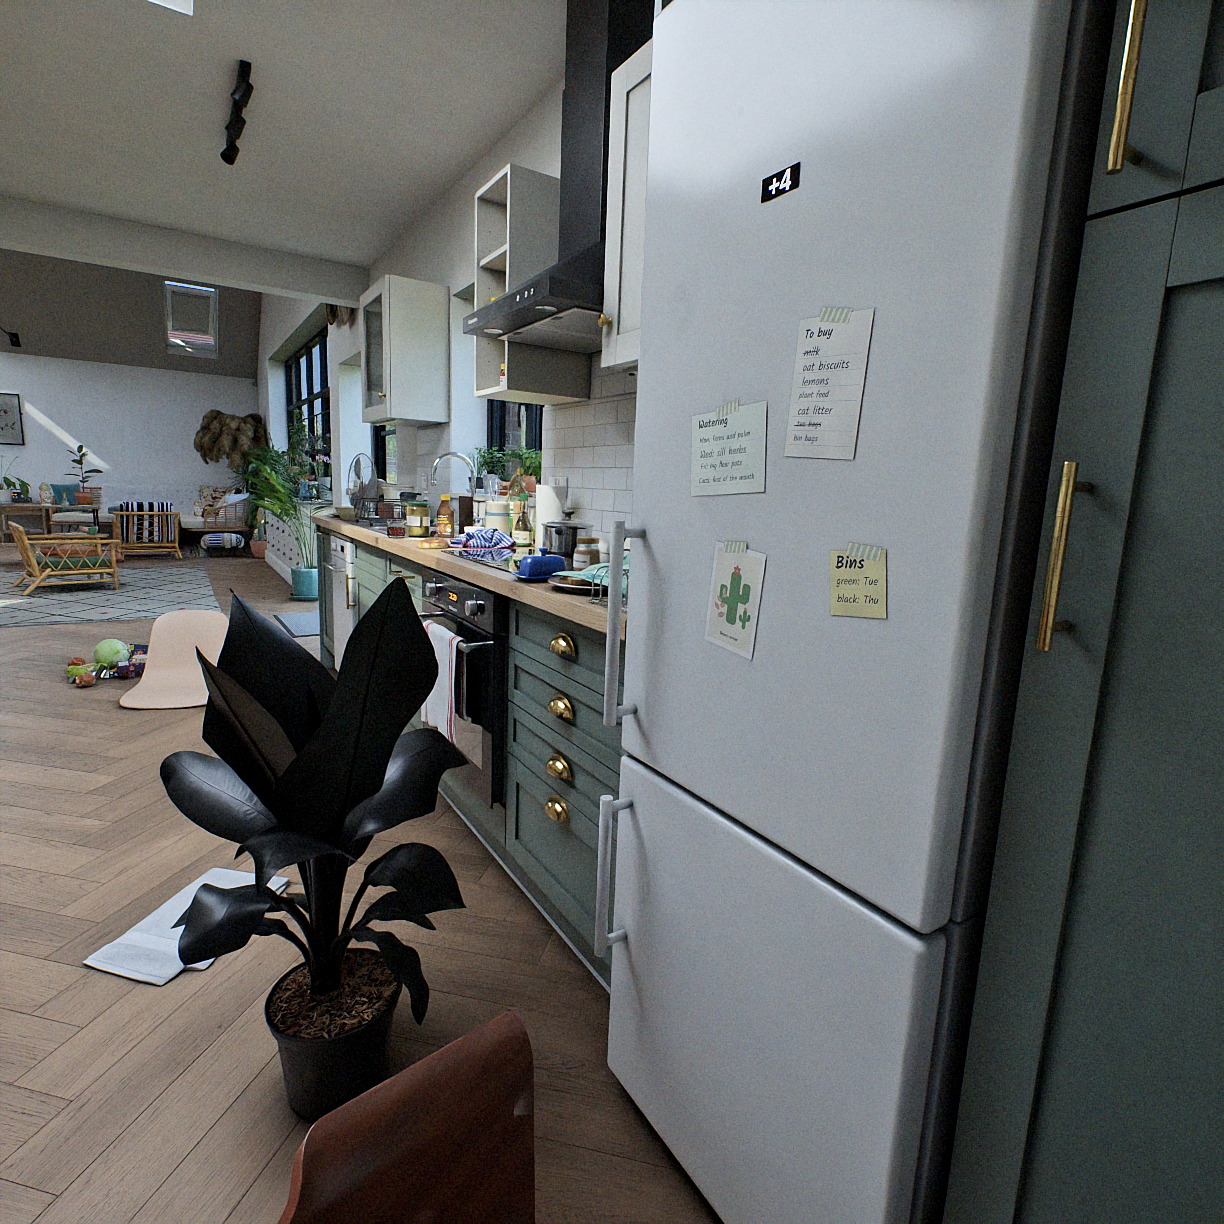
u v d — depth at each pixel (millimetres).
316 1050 1171
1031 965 687
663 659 1091
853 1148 823
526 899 1909
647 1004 1187
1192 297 557
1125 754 615
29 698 3359
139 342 9971
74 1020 1428
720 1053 1026
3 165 3464
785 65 818
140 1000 1489
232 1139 1189
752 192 874
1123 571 608
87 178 3578
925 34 671
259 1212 1073
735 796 966
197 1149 1169
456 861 2084
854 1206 827
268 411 10124
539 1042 1422
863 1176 813
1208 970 573
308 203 3785
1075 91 626
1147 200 574
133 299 9469
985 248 634
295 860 867
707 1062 1054
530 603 1565
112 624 4993
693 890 1059
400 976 1115
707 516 983
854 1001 809
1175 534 575
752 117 867
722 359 938
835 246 773
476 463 3473
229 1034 1410
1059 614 647
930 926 729
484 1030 630
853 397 762
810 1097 877
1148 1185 618
